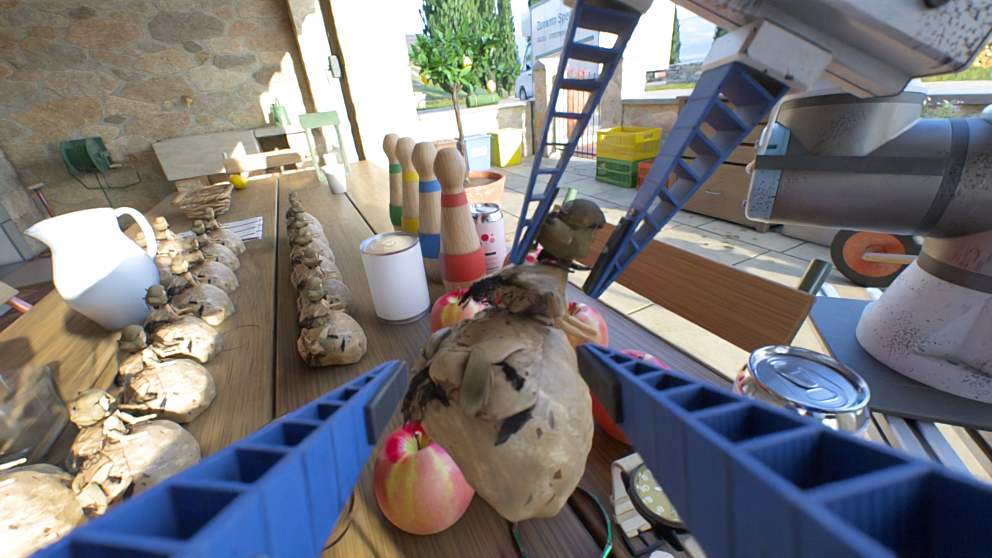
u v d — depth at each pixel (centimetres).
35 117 369.6
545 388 13.1
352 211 111.0
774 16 11.4
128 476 30.8
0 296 74.5
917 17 10.1
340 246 85.9
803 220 34.1
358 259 78.1
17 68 353.9
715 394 6.2
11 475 30.5
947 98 207.4
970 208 27.4
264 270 77.8
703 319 45.9
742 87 12.3
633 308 189.1
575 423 13.5
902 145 28.8
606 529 27.7
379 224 97.5
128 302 59.9
